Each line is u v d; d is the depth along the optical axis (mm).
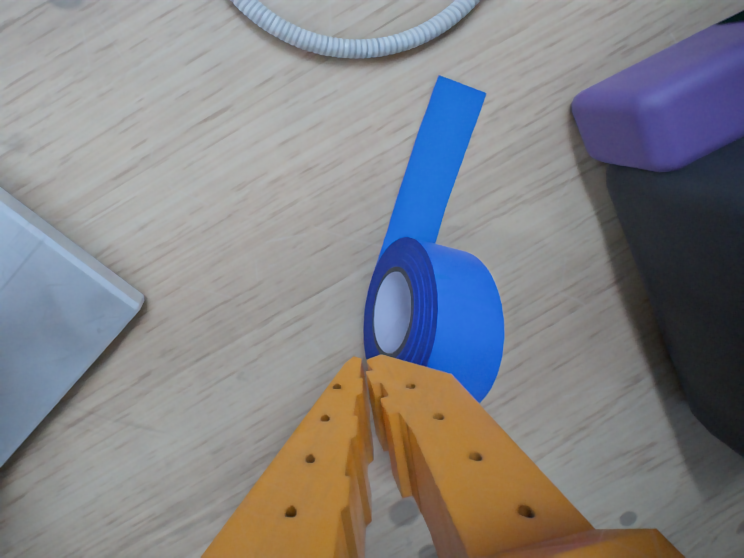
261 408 148
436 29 125
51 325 129
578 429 157
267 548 55
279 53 130
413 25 131
